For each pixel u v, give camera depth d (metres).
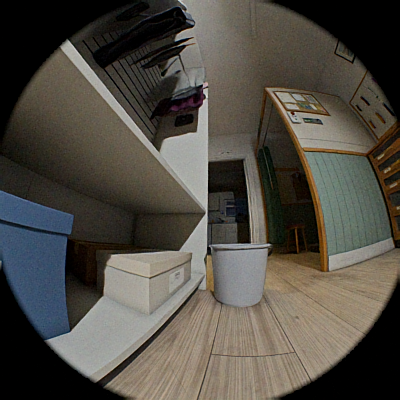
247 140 2.711
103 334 0.096
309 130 0.843
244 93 1.805
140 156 0.215
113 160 0.219
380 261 0.285
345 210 0.577
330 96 0.923
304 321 0.195
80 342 0.062
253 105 2.029
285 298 0.359
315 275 0.512
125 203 0.535
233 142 2.779
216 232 4.282
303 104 0.947
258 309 0.322
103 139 0.160
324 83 1.037
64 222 0.113
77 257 0.270
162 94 0.719
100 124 0.131
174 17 0.200
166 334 0.207
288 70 1.182
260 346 0.155
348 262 0.463
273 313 0.279
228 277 0.400
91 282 0.246
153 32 0.410
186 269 0.433
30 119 0.069
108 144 0.174
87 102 0.093
